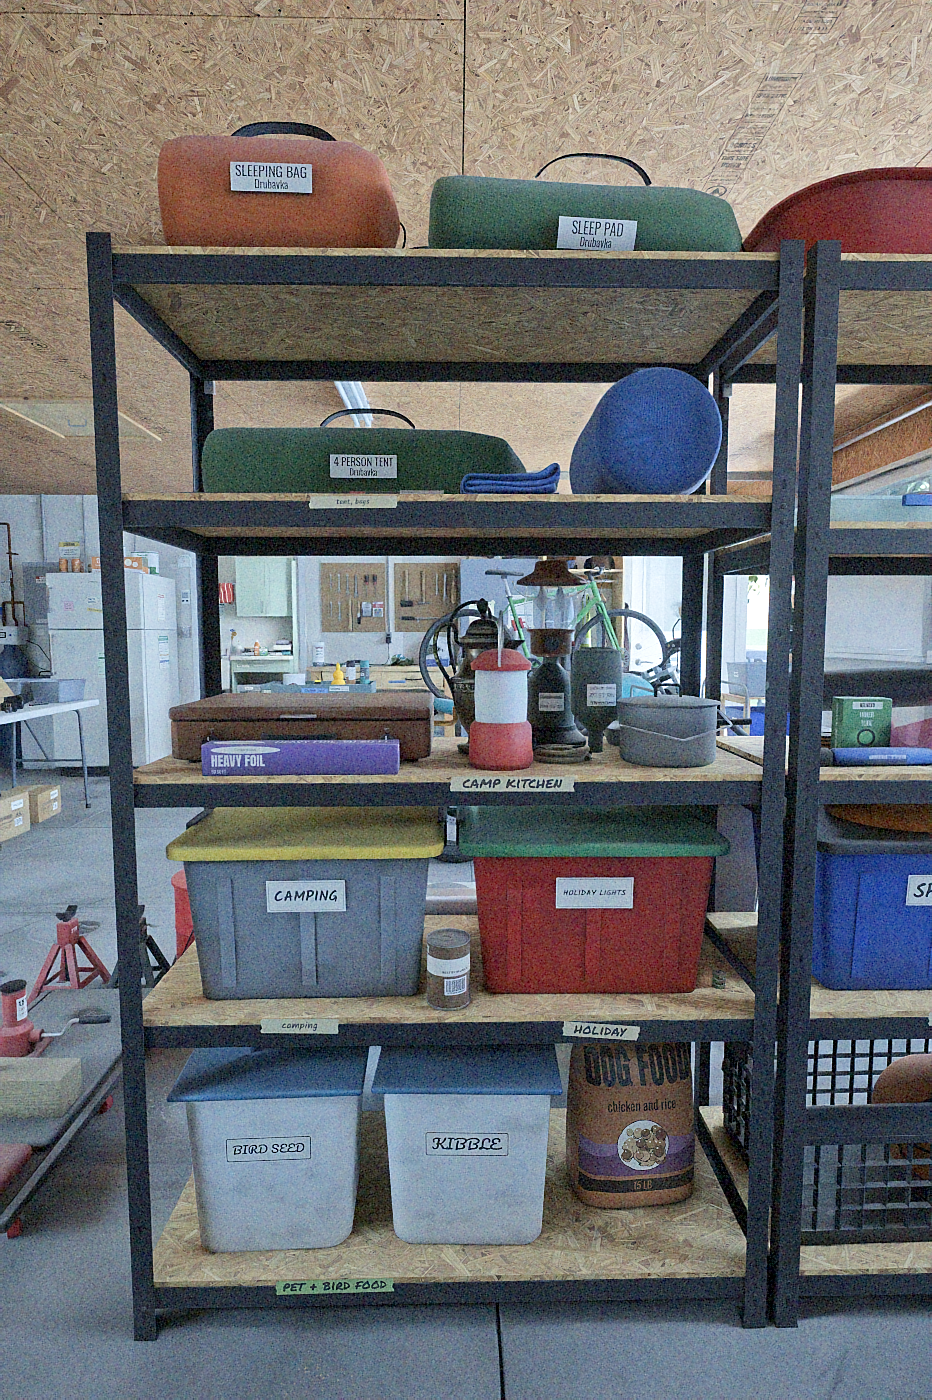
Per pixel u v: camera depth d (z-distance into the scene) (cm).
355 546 157.2
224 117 181.2
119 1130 177.8
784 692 117.6
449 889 172.1
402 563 682.1
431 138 188.9
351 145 115.2
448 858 379.4
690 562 160.6
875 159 197.3
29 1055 188.6
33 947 281.6
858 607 454.9
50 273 259.6
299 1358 121.9
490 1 147.9
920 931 128.2
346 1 147.9
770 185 208.8
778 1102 126.1
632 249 115.0
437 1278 125.8
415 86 171.0
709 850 122.2
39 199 215.4
